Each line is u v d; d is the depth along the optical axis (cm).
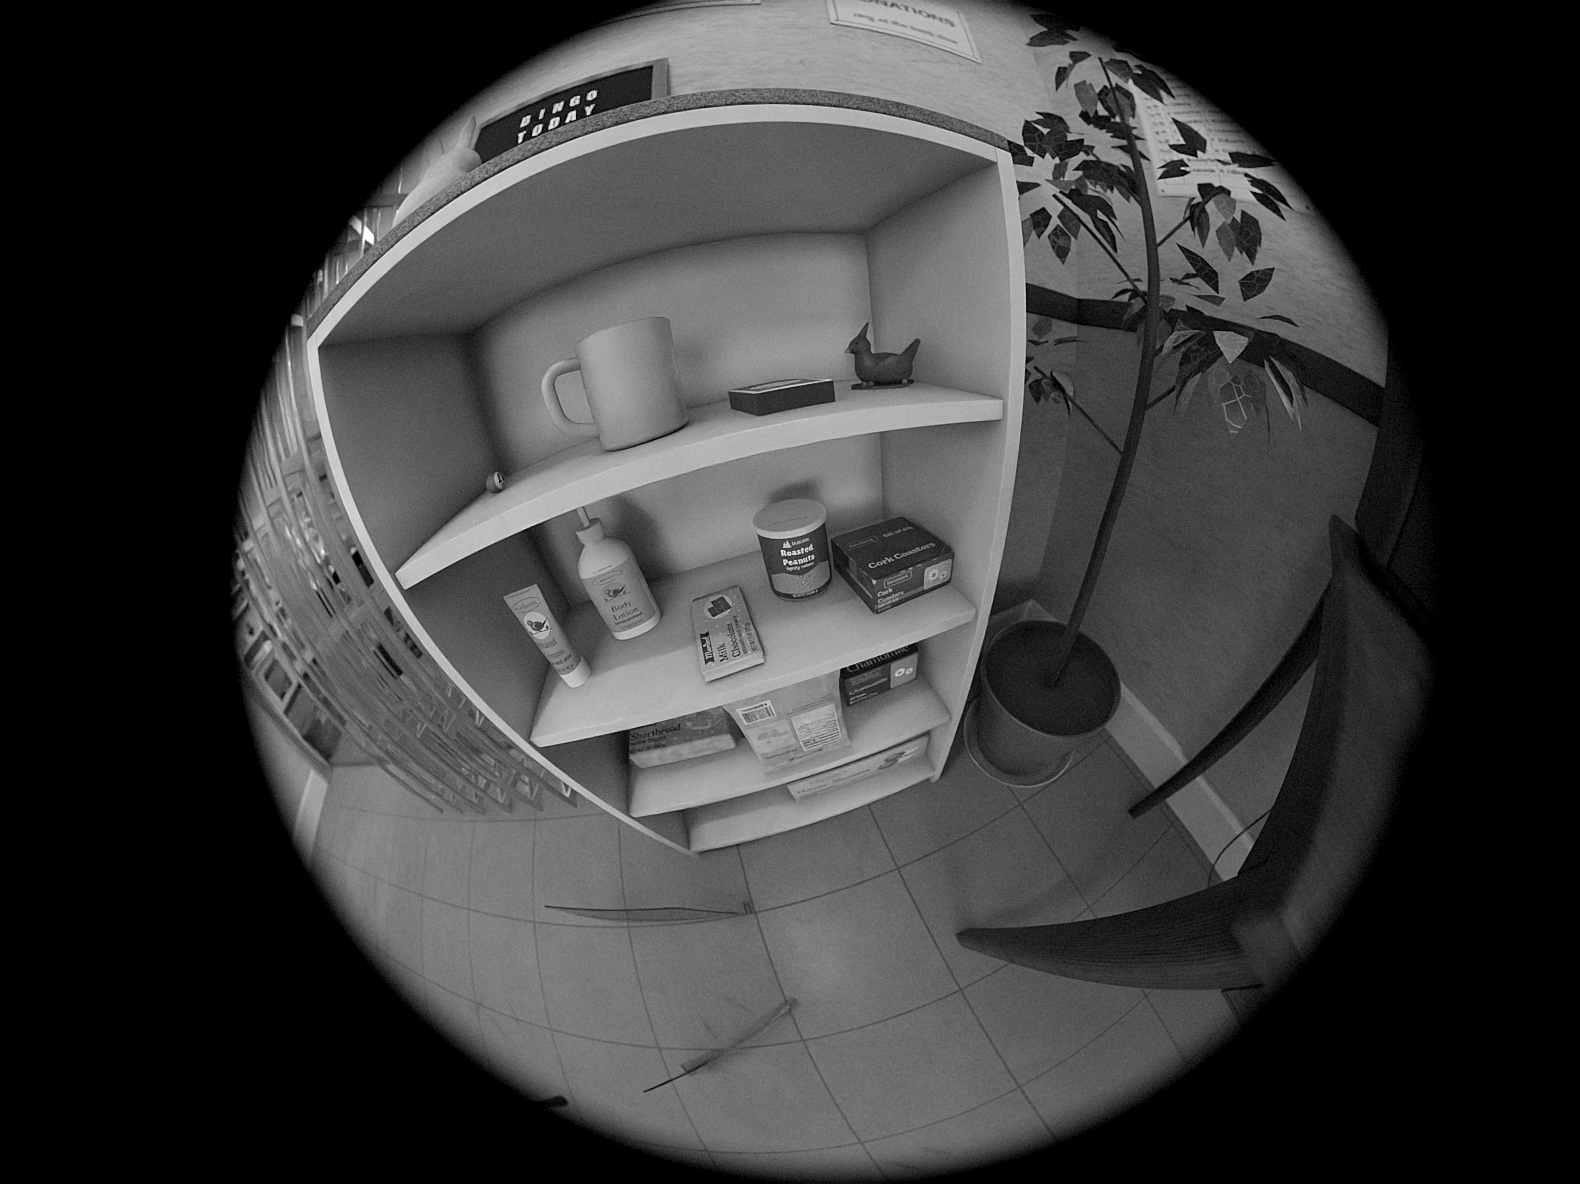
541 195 7.5
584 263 21.4
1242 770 32.3
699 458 20.8
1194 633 46.2
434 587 18.8
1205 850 35.5
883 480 54.4
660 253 26.8
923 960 39.0
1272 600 28.6
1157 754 55.0
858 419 22.9
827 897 52.0
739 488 48.0
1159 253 25.5
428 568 15.3
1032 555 84.1
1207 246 16.4
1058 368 55.8
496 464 31.1
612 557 34.7
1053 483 72.7
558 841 56.1
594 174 8.3
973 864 53.9
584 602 47.6
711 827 59.4
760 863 58.3
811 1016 30.4
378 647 48.2
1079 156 22.8
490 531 17.0
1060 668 57.5
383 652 50.1
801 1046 24.4
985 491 32.1
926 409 24.0
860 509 56.7
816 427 22.3
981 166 13.3
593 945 36.4
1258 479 27.7
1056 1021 20.1
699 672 35.3
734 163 12.7
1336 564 8.8
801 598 43.2
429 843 38.7
